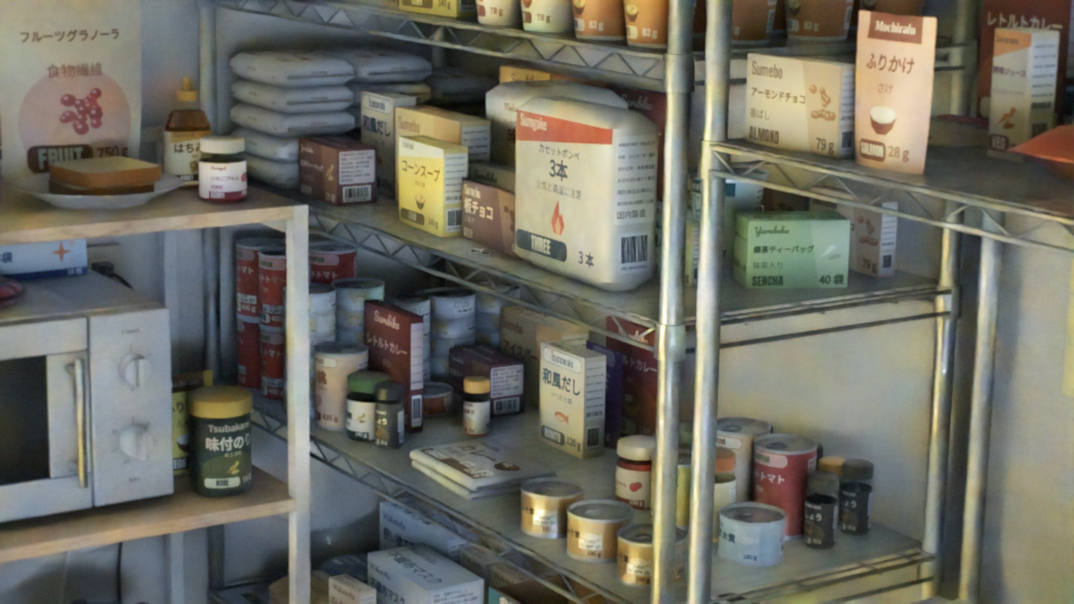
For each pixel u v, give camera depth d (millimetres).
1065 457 2285
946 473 2411
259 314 3058
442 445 2729
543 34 2322
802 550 2687
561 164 2333
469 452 2700
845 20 2274
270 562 3315
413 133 2799
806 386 2645
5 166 2832
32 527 2651
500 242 2514
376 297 2973
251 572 3299
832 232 2328
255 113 2970
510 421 2961
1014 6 2154
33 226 2526
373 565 3096
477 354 3010
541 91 2697
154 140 3034
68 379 2635
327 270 3020
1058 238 2261
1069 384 2267
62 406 2638
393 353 2896
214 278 3116
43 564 3099
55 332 2614
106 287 2801
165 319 2694
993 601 2403
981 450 2345
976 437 2343
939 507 2415
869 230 2408
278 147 2918
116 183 2655
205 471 2775
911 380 2480
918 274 2451
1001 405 2359
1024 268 2308
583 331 2955
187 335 3158
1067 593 2304
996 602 2399
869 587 2583
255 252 3038
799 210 2524
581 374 2751
